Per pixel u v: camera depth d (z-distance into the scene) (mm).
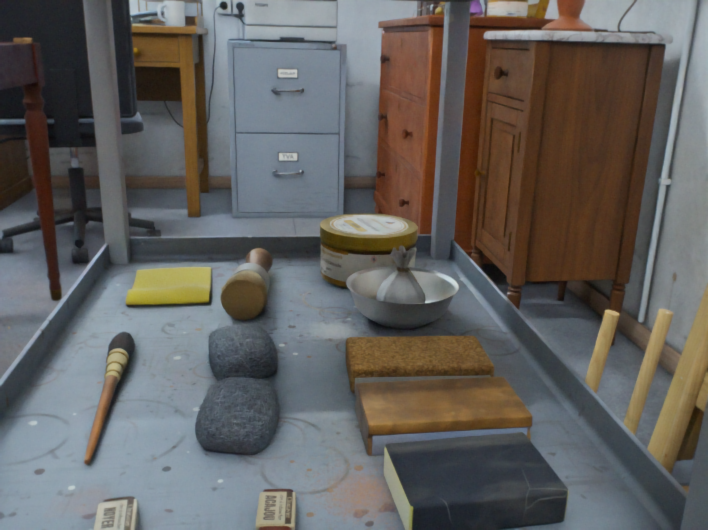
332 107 2855
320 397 571
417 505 404
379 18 3351
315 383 594
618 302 1751
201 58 3204
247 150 2867
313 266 897
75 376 595
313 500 444
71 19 2082
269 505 418
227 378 547
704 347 1101
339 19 3330
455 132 888
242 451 485
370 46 3386
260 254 834
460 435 496
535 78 1547
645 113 1604
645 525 429
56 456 482
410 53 2233
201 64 3212
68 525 415
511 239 1689
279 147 2879
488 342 684
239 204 2932
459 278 867
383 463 485
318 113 2856
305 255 936
